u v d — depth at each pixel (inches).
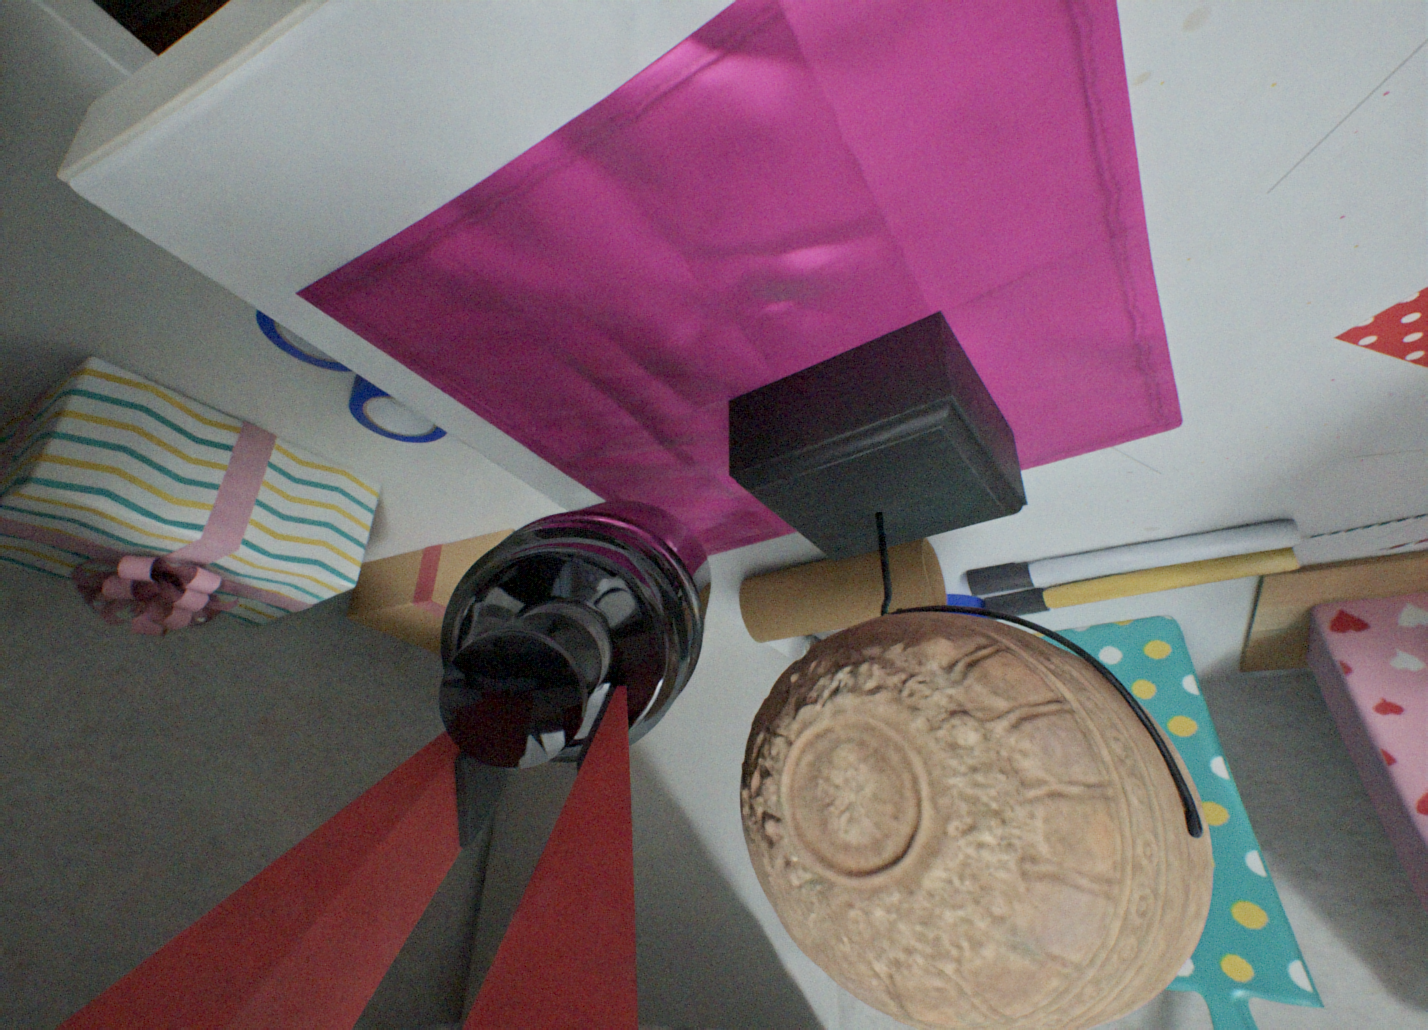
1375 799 18.92
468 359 10.98
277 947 3.81
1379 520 15.01
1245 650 20.66
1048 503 14.45
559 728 5.50
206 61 8.10
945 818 7.00
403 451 20.00
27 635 22.25
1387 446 12.99
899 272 9.50
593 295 9.84
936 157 8.23
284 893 4.18
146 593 18.25
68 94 12.42
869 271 9.48
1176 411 12.03
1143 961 7.47
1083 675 8.33
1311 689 22.36
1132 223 9.04
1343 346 10.97
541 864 4.27
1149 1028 21.23
